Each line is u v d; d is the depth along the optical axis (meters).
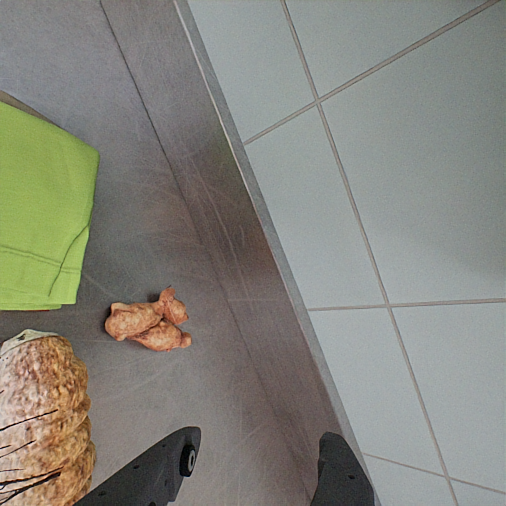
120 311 0.229
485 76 0.156
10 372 0.162
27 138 0.195
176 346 0.256
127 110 0.280
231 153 0.250
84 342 0.224
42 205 0.197
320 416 0.296
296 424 0.322
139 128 0.285
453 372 0.219
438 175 0.183
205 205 0.290
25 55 0.230
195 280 0.299
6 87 0.218
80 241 0.212
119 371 0.237
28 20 0.236
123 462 0.228
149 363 0.254
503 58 0.150
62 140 0.207
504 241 0.175
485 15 0.148
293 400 0.311
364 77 0.188
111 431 0.226
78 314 0.225
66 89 0.246
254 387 0.327
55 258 0.200
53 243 0.200
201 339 0.292
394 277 0.221
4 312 0.196
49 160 0.203
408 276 0.214
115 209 0.257
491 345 0.198
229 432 0.296
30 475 0.153
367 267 0.230
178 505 0.251
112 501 0.072
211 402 0.288
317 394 0.288
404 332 0.231
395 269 0.218
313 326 0.282
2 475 0.152
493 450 0.221
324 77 0.202
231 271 0.300
